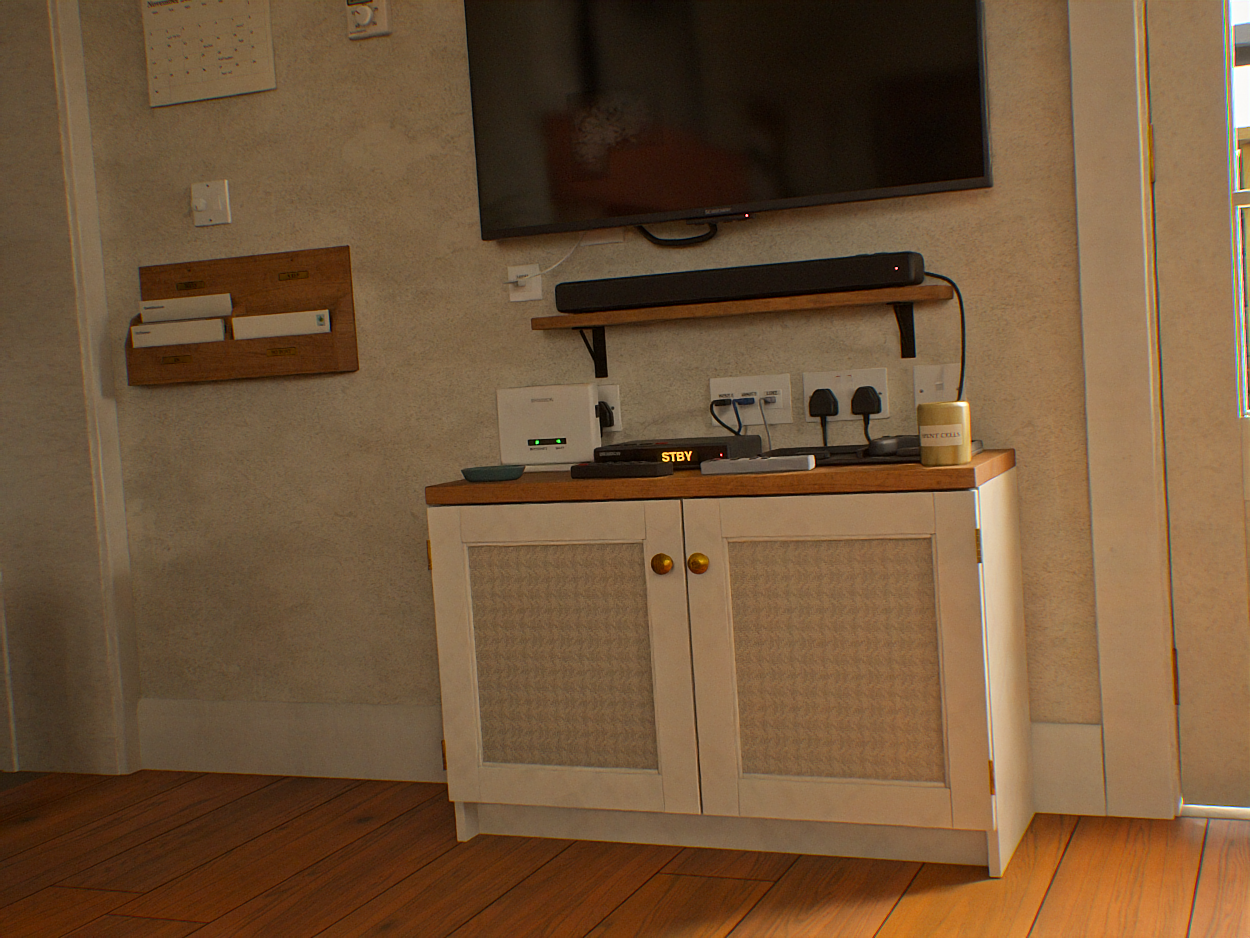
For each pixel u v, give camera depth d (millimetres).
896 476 2298
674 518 2440
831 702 2376
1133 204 2475
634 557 2482
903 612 2321
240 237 3151
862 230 2663
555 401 2757
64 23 3212
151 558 3305
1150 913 2137
